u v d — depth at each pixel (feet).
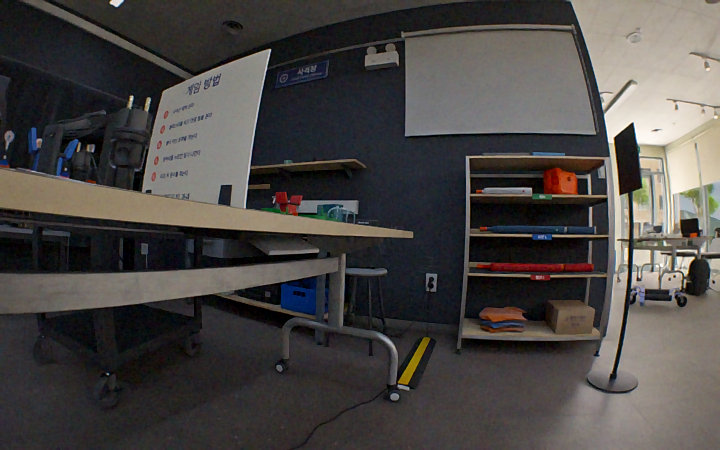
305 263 3.098
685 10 3.778
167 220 0.695
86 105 6.158
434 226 6.710
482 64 6.568
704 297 5.697
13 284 0.645
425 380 4.016
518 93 6.180
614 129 13.445
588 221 5.315
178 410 2.478
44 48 4.608
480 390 3.562
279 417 2.819
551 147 5.859
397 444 2.448
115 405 2.106
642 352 3.594
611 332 5.041
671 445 1.203
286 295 6.133
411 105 7.148
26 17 3.574
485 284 6.139
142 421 2.043
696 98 7.409
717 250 6.719
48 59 4.870
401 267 6.888
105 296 1.131
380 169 7.338
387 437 2.580
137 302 1.321
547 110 5.890
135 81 8.353
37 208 0.354
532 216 5.909
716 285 6.721
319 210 7.122
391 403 3.341
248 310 7.376
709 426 1.062
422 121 6.999
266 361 4.380
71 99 5.613
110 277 1.174
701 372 2.104
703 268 6.198
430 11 7.276
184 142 1.995
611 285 5.002
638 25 5.434
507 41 6.364
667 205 13.539
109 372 2.138
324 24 8.494
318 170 7.959
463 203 6.519
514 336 4.721
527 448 2.090
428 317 6.518
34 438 0.945
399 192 7.100
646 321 5.177
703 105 7.532
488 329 5.041
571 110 5.660
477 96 6.552
